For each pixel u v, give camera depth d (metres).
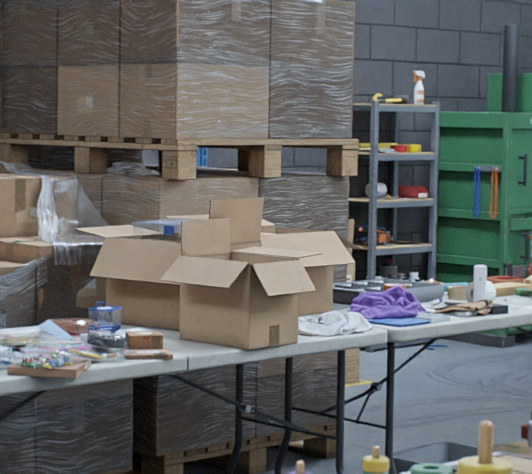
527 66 11.213
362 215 10.115
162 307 5.165
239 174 6.532
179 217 5.735
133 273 5.138
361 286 6.127
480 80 10.855
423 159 9.898
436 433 7.238
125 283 5.257
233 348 4.770
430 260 10.034
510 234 9.981
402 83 10.296
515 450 6.033
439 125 10.261
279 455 5.837
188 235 4.947
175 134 5.910
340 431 5.263
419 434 7.209
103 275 5.202
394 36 10.210
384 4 10.122
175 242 5.113
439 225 10.347
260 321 4.778
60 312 5.491
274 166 6.236
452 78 10.646
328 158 6.563
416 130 10.431
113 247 5.247
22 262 5.474
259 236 5.274
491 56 10.921
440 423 7.475
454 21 10.619
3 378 4.173
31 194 5.816
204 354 4.655
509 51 10.269
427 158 9.924
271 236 5.437
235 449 5.641
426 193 9.980
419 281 6.348
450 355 9.608
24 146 6.728
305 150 9.715
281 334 4.854
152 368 4.515
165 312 5.159
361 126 10.051
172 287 5.135
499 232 9.990
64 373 4.208
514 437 7.175
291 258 4.915
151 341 4.647
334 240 5.611
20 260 5.482
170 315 5.147
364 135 10.077
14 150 6.694
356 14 9.948
